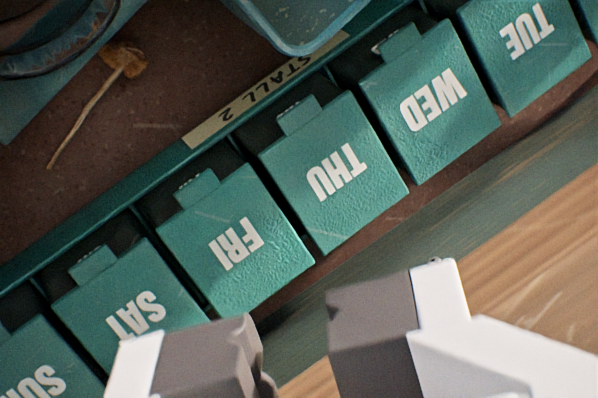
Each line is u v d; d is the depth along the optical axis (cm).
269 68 63.1
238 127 63.3
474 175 70.4
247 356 13.0
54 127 59.7
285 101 63.8
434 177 70.0
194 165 63.1
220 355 12.5
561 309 29.4
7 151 59.2
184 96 61.8
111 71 59.7
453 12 65.7
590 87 71.9
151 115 61.5
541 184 67.0
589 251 29.0
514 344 10.8
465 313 11.8
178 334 13.2
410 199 69.9
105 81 59.8
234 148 62.0
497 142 70.8
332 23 53.9
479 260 30.1
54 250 59.8
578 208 29.9
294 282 69.0
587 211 29.7
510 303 28.7
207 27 60.8
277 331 67.5
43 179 60.5
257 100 61.2
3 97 49.6
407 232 69.1
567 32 62.4
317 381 29.3
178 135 62.5
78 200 61.7
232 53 61.9
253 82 63.0
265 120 61.4
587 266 29.2
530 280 28.8
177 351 12.8
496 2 60.0
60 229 61.1
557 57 62.8
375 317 12.3
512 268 29.3
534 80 62.8
